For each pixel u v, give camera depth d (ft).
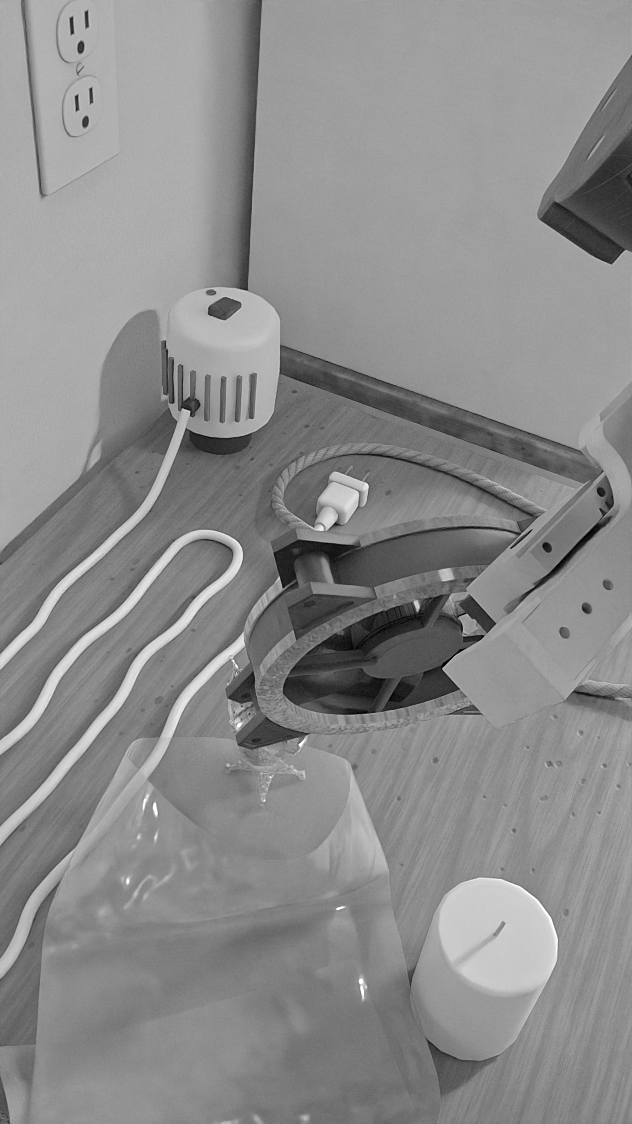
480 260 2.345
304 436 2.475
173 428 2.452
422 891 1.668
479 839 1.744
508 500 2.356
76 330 2.131
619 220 0.701
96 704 1.870
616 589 0.871
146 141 2.107
